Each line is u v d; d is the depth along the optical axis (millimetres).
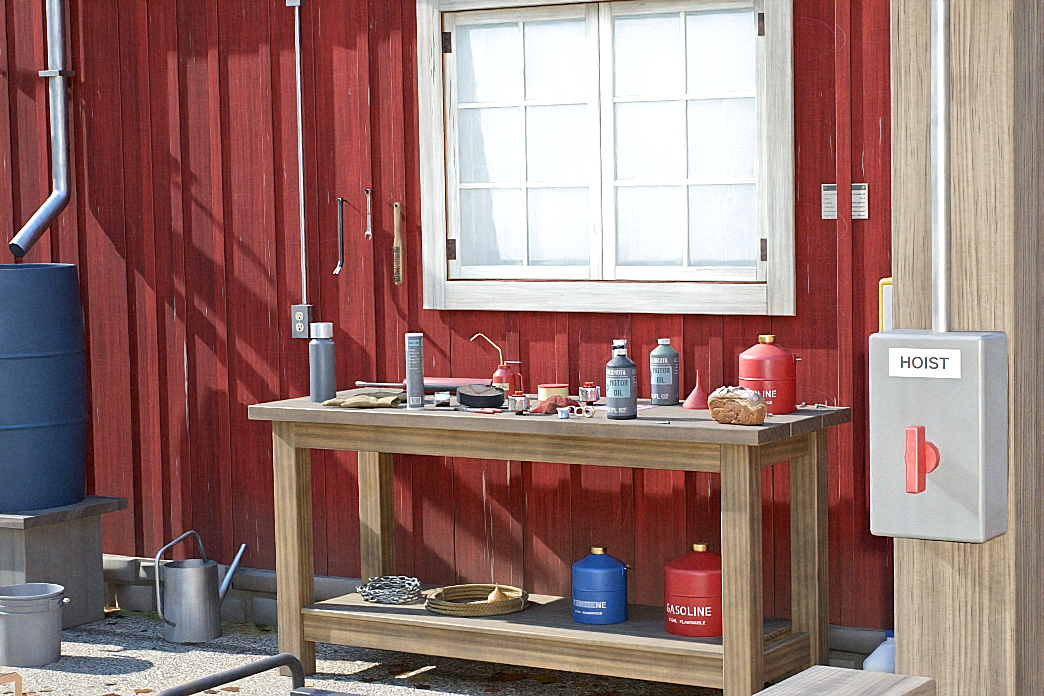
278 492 7135
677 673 6438
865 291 6743
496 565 7524
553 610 7010
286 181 7869
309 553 7170
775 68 6816
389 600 7166
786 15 6783
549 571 7414
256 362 8002
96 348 8402
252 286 7985
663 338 7121
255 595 8056
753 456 6273
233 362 8058
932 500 2370
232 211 8007
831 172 6772
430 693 6902
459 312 7525
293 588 7133
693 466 6336
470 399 6835
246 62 7923
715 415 6335
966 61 2395
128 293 8297
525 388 7409
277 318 7929
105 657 7522
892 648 6423
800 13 6787
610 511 7273
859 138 6716
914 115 2431
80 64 8336
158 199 8186
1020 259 2404
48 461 7953
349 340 7777
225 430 8092
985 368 2335
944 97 2373
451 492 7598
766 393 6547
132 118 8222
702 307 7010
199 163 8071
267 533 8035
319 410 6961
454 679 7088
